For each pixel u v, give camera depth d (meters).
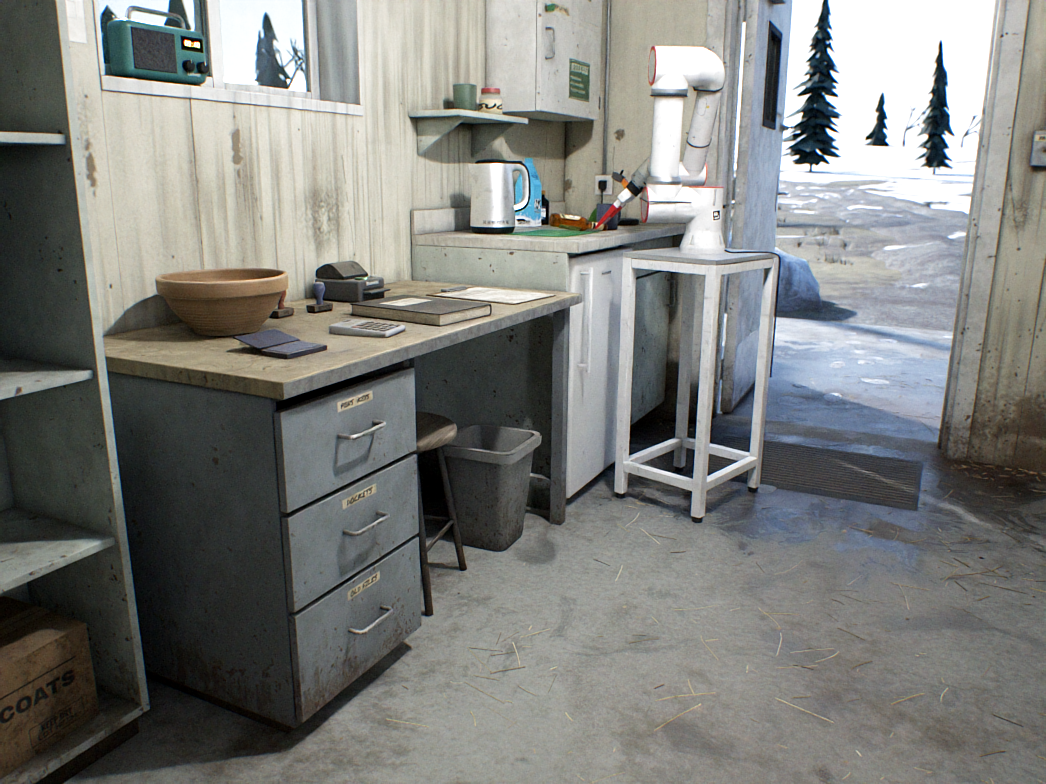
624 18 3.583
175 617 1.729
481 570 2.396
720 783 1.552
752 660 1.954
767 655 1.975
